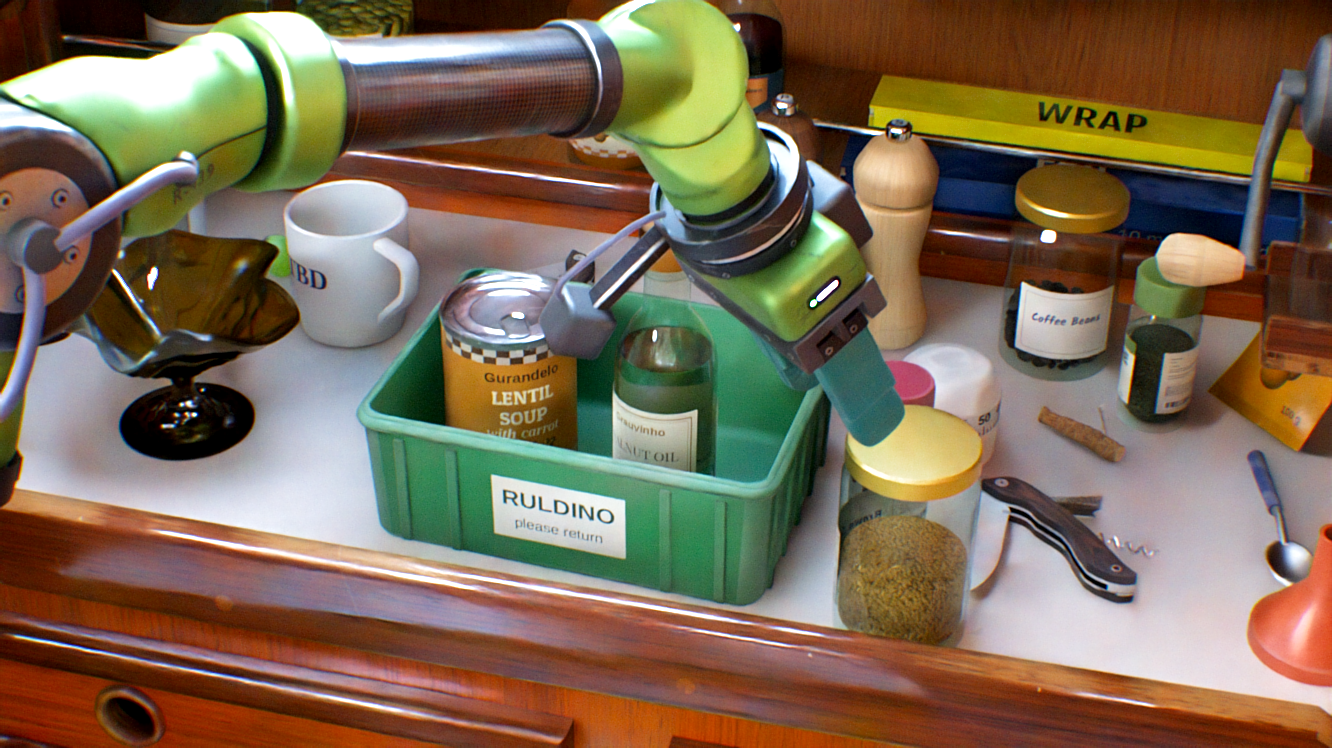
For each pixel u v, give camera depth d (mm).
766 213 911
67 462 1265
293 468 1265
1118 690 1052
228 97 709
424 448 1162
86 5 1652
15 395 663
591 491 1144
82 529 1159
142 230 690
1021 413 1327
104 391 1330
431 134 786
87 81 679
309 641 1162
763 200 919
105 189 669
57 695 1243
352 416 1312
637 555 1160
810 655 1082
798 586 1179
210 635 1205
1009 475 1271
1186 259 1073
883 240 1348
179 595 1166
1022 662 1066
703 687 1109
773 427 1288
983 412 1249
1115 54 1658
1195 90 1657
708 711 1117
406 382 1217
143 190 667
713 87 871
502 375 1183
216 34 726
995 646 1138
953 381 1244
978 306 1435
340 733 1201
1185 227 1432
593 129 844
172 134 688
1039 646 1139
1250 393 1321
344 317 1360
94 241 672
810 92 1680
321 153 736
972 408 1244
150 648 1209
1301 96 1090
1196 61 1645
